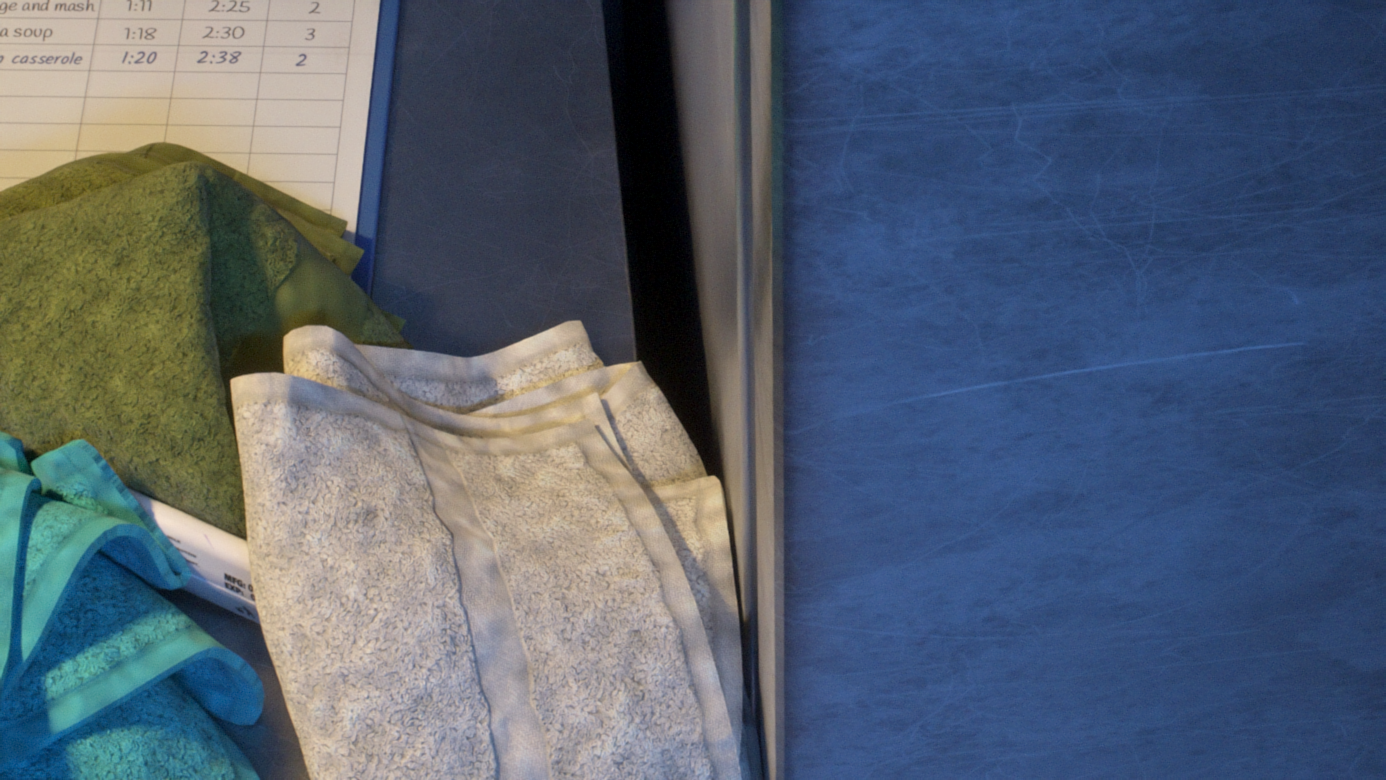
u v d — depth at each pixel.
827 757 1.206
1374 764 1.251
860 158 0.962
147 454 1.273
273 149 1.415
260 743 1.271
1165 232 1.001
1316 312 1.038
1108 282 1.016
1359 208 1.002
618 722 1.222
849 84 0.938
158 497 1.283
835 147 0.958
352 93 1.431
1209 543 1.128
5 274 1.291
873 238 0.990
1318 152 0.981
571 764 1.216
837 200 0.975
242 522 1.271
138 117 1.424
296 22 1.451
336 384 1.269
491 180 1.413
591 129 1.427
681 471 1.314
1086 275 1.013
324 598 1.220
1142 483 1.097
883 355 1.032
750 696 1.303
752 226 1.091
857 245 0.991
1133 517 1.112
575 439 1.310
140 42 1.445
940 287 1.010
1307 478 1.105
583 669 1.227
